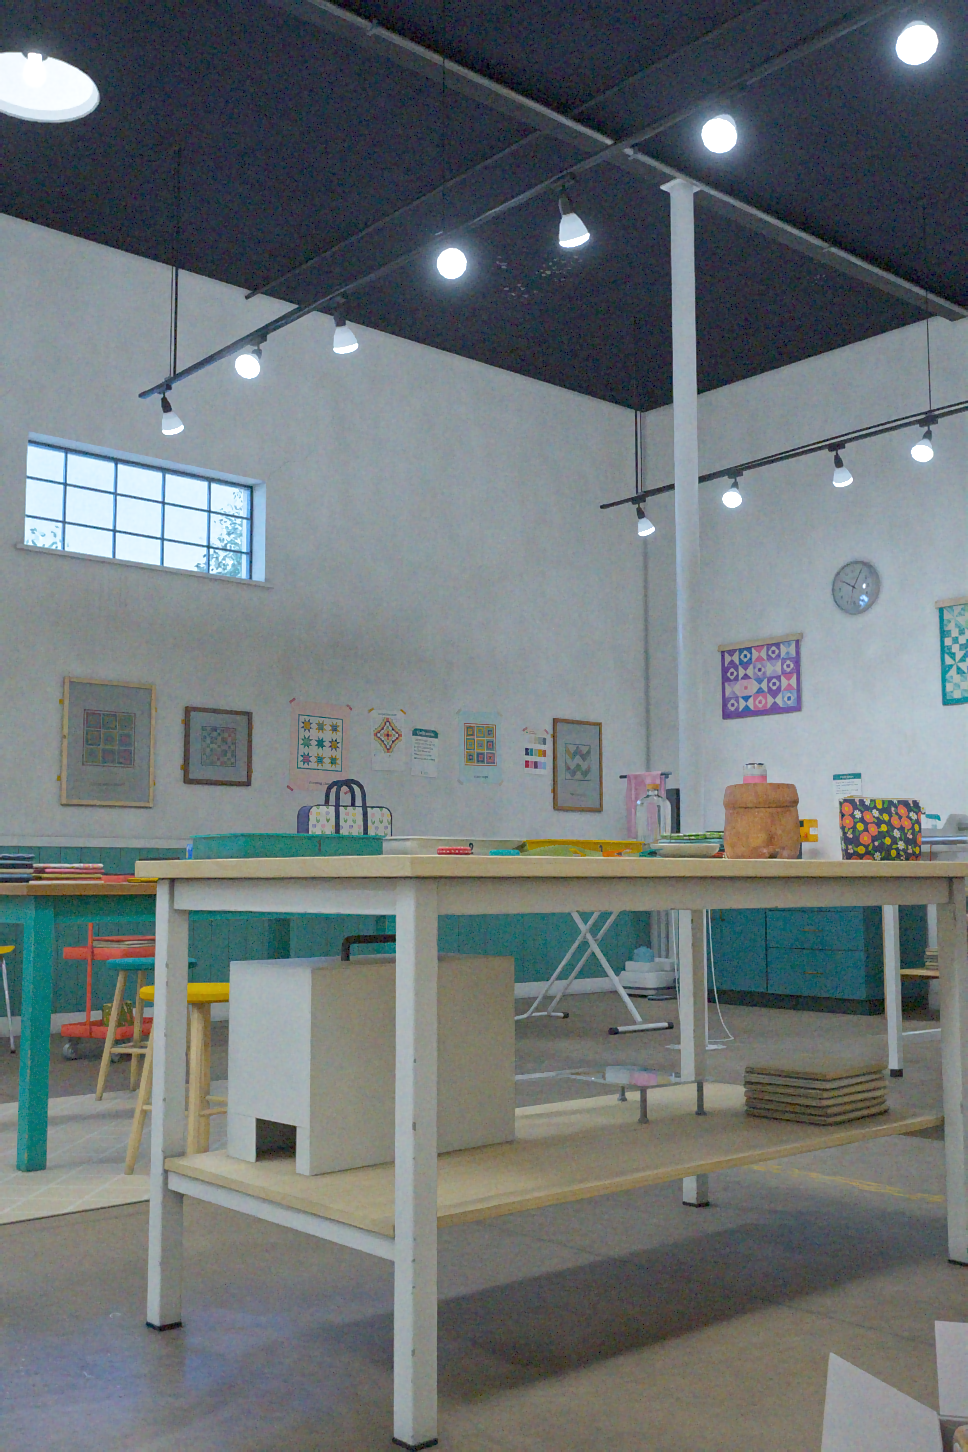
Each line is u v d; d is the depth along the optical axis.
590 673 10.055
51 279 7.606
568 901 2.228
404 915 2.031
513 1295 2.670
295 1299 2.647
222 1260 2.921
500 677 9.491
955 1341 1.701
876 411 9.112
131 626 7.750
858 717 9.058
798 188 7.202
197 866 2.415
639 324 8.779
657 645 10.383
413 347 9.224
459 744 9.209
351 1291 2.698
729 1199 3.468
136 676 7.745
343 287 5.606
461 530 9.369
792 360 9.584
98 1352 2.353
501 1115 2.638
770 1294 2.673
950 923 2.937
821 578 9.343
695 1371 2.256
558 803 9.732
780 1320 2.516
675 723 10.202
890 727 8.878
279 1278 2.787
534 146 6.784
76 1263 2.901
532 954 9.469
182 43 5.946
